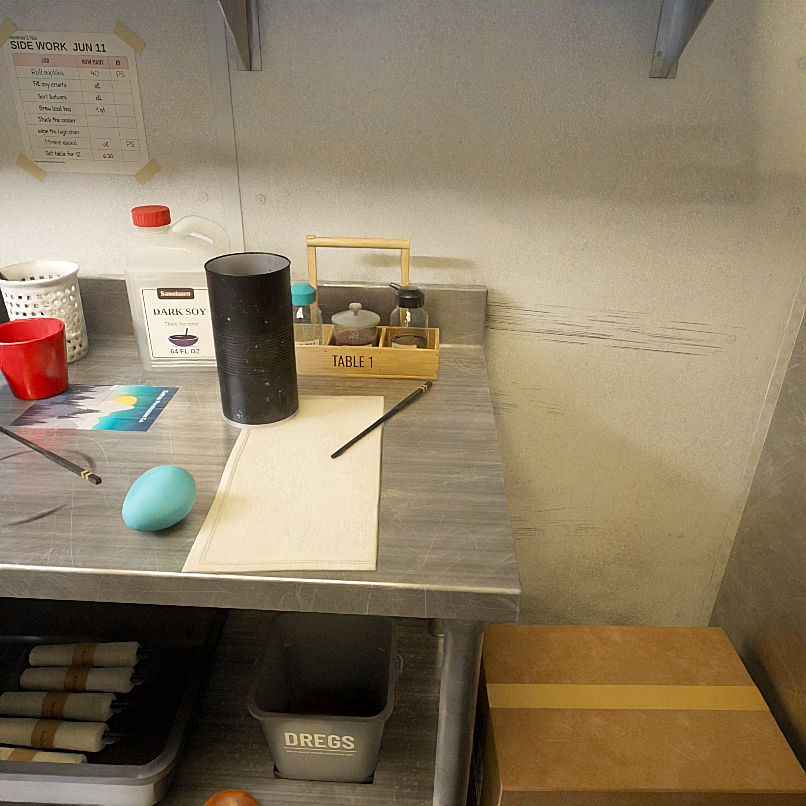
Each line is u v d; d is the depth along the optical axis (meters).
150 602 0.641
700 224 1.036
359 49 0.951
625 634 1.255
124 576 0.627
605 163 1.003
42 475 0.764
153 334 0.972
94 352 1.072
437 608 0.625
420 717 1.184
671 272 1.073
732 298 1.087
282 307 0.810
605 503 1.280
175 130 1.013
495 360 1.158
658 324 1.113
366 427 0.869
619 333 1.124
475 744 1.276
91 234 1.093
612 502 1.279
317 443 0.831
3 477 0.759
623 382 1.164
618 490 1.266
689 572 1.345
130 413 0.895
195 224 1.077
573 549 1.334
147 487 0.652
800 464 1.080
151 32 0.955
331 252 1.086
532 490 1.276
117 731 1.117
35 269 1.043
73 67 0.980
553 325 1.123
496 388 1.182
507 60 0.948
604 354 1.142
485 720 1.153
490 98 0.971
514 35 0.933
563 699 1.126
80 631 1.316
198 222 1.075
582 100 0.966
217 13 0.937
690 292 1.086
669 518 1.289
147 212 0.915
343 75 0.967
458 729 0.745
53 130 1.021
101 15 0.948
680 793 0.996
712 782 1.002
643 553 1.330
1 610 1.305
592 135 0.987
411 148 1.008
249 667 1.274
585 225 1.046
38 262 1.045
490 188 1.028
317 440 0.837
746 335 1.114
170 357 0.990
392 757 1.116
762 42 0.922
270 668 1.087
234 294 0.779
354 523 0.692
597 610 1.403
